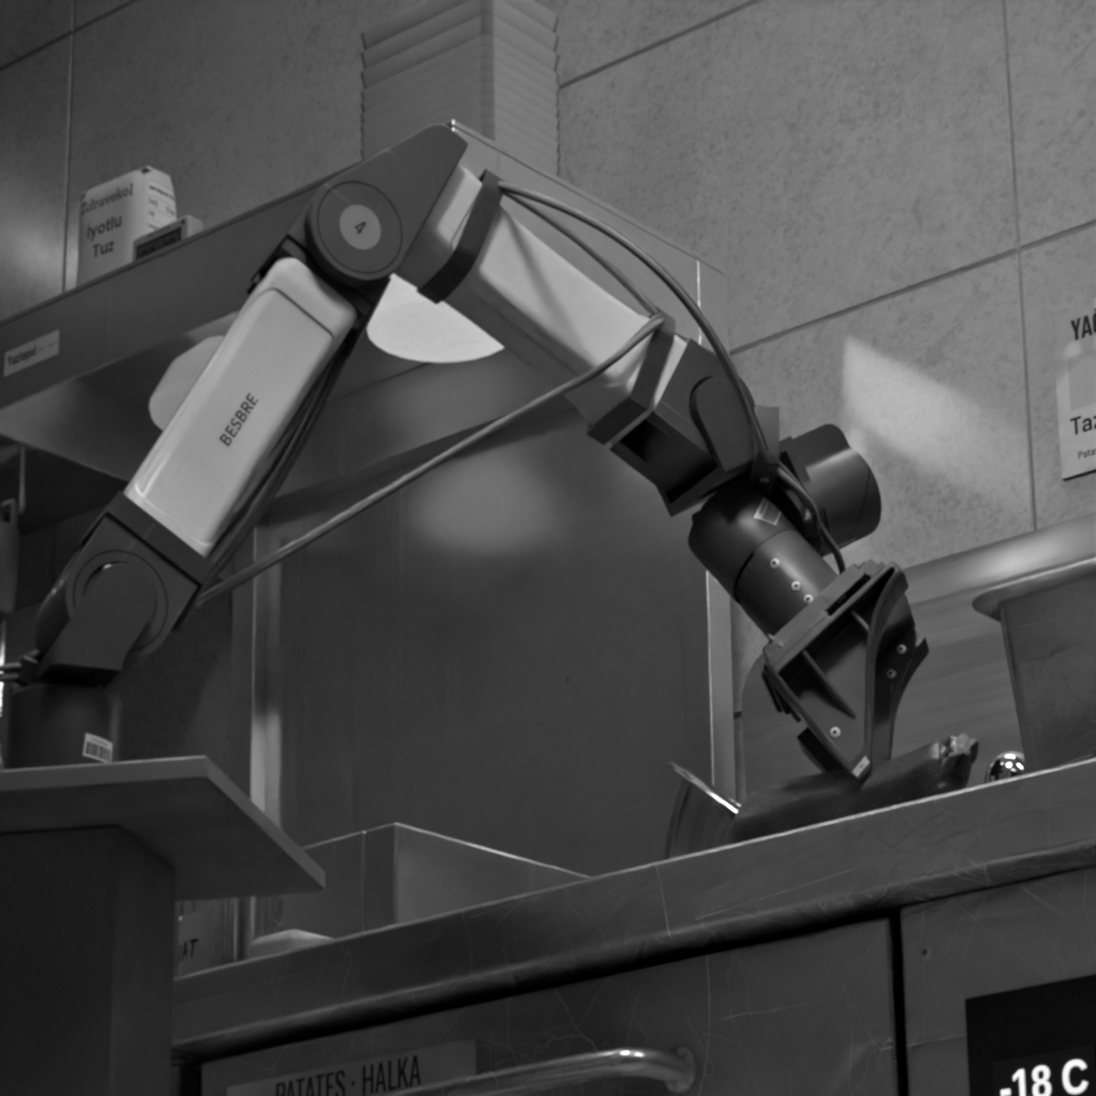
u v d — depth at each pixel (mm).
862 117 2578
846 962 1560
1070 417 2376
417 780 2601
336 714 2681
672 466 1897
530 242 1860
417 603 2646
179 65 3181
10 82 3364
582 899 1641
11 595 2779
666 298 2442
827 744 1794
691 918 1591
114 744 1648
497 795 2539
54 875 1585
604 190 2752
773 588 1856
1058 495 2371
